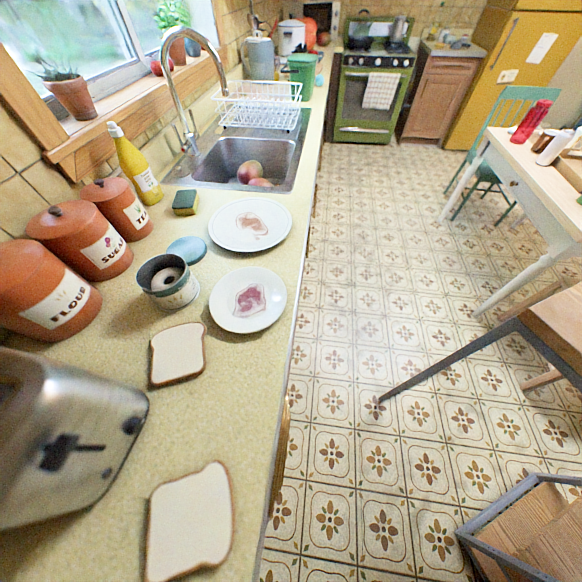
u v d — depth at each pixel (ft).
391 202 7.509
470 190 6.168
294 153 3.143
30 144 1.622
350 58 7.753
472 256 6.093
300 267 1.938
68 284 1.446
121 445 1.106
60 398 0.824
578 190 3.546
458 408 3.965
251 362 1.468
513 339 4.716
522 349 4.592
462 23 8.204
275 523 3.128
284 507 3.222
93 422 0.944
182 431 1.246
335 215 7.095
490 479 3.410
